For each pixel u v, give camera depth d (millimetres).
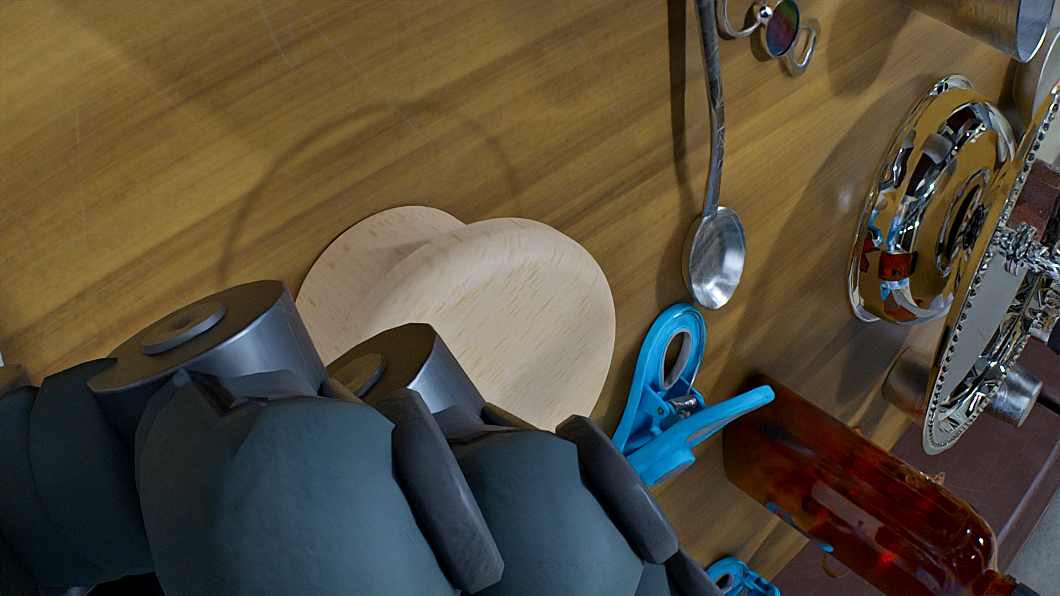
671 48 287
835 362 544
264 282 53
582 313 222
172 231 195
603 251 314
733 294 398
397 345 66
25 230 168
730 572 572
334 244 227
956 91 462
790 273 431
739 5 301
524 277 200
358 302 210
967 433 1128
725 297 365
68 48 157
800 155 383
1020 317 561
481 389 206
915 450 1130
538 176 272
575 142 276
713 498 506
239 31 183
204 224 200
